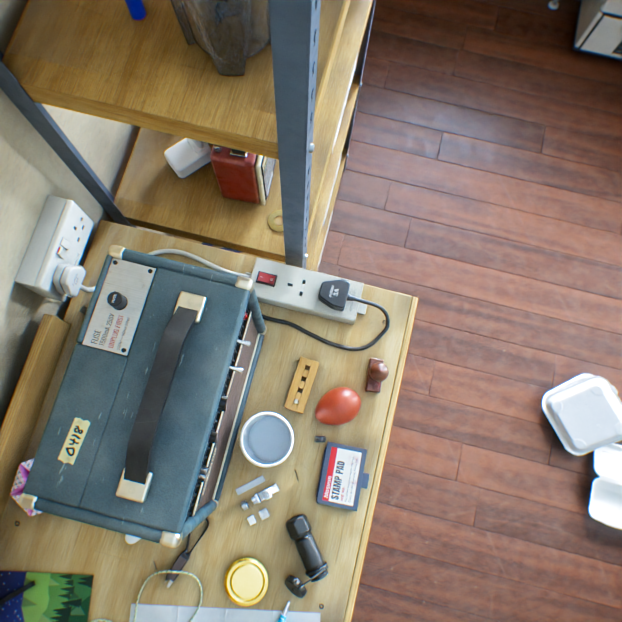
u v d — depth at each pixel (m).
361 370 0.892
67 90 0.598
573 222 1.931
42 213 0.795
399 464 1.727
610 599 1.643
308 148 0.595
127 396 0.580
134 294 0.611
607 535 1.686
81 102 0.607
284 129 0.552
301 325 0.908
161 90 0.600
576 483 1.721
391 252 1.894
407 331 0.908
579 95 2.054
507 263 1.891
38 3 0.624
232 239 0.963
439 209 1.935
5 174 0.695
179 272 0.615
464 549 1.670
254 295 0.654
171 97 0.598
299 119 0.527
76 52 0.610
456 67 2.074
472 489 1.712
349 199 1.939
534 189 1.959
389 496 1.703
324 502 0.826
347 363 0.894
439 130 2.010
